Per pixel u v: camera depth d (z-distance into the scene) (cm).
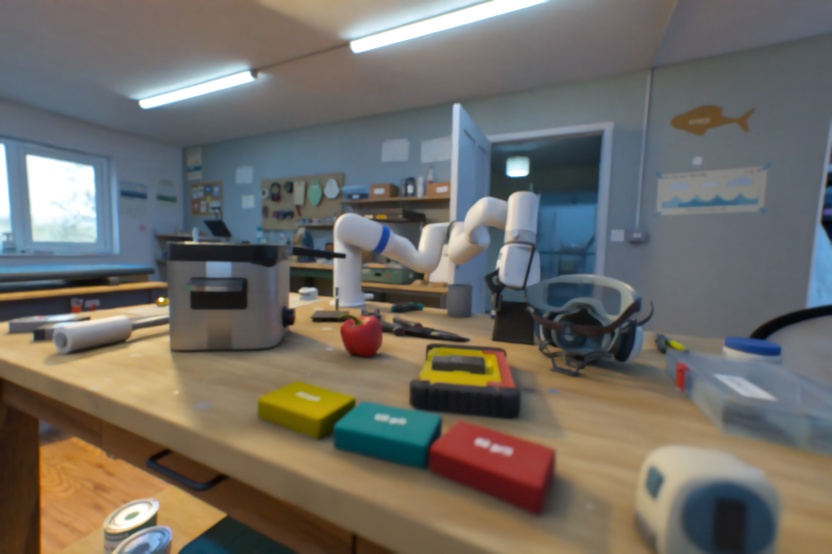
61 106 359.2
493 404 43.7
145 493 150.1
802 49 221.4
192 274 65.8
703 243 246.0
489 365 56.9
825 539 27.3
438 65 255.8
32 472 84.9
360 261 123.1
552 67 254.7
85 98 336.0
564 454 36.4
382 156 354.0
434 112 327.6
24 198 374.5
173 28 221.0
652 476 25.5
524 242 86.3
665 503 24.2
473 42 226.2
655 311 260.4
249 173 439.3
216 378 54.5
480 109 308.6
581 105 274.0
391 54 242.6
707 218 244.3
